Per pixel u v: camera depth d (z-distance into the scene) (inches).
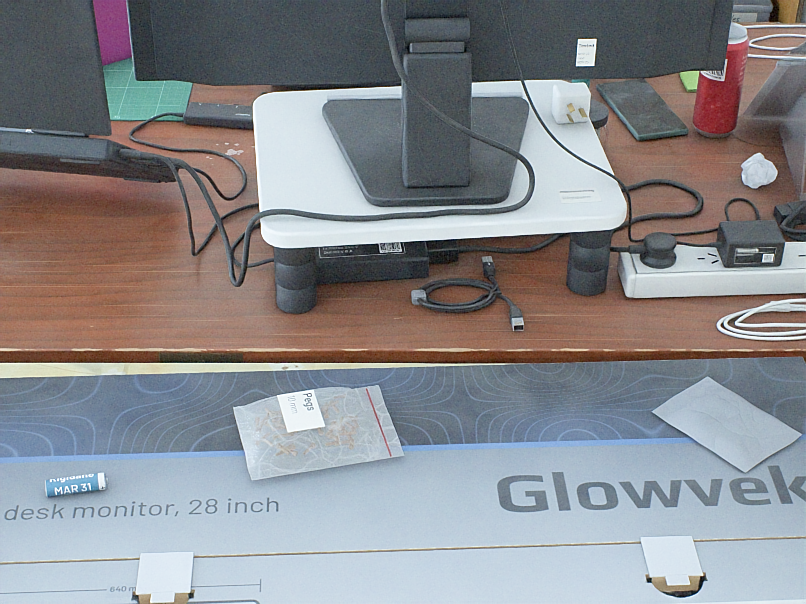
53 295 66.79
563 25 63.79
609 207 64.58
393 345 64.06
